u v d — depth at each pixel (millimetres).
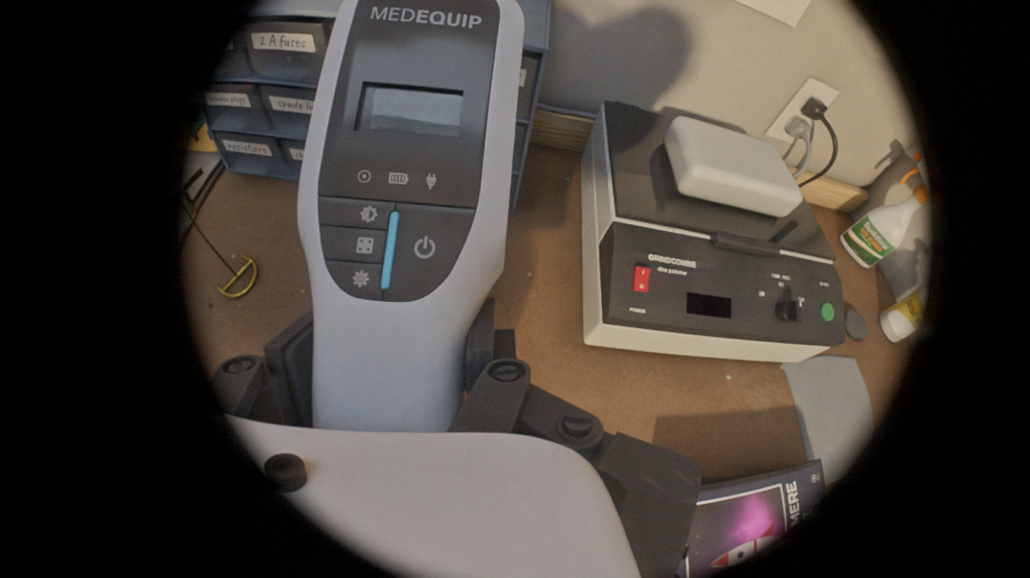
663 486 57
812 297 329
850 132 517
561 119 494
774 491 252
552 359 328
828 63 424
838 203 630
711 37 413
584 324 342
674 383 341
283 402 76
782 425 336
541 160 509
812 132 524
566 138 522
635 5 386
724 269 315
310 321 93
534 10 315
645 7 387
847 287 506
